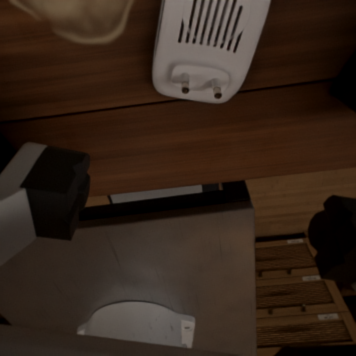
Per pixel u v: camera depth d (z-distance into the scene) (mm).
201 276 423
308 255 1255
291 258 1254
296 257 1254
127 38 198
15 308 463
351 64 204
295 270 1200
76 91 219
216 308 474
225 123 236
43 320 486
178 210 361
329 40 201
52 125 235
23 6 186
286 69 212
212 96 207
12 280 420
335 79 215
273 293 1141
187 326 486
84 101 223
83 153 75
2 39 197
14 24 192
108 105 225
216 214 351
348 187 1223
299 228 1363
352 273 78
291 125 239
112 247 382
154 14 190
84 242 376
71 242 375
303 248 1286
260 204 1270
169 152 252
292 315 1062
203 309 475
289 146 250
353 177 1192
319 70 213
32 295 443
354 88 194
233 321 499
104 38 197
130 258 396
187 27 171
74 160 72
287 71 213
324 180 1199
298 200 1261
